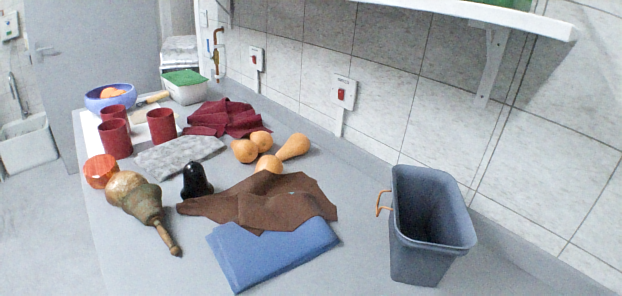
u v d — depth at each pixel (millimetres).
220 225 556
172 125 833
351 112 793
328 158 846
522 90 463
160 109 852
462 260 545
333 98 801
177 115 1022
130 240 525
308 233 555
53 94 1708
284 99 1016
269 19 942
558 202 464
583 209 432
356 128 797
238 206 627
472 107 542
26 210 1626
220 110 1041
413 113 648
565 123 424
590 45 361
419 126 646
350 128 814
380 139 744
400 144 701
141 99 1146
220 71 1350
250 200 622
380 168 744
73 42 1667
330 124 873
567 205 453
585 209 429
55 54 1615
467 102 546
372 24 654
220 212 603
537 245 512
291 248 525
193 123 939
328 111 862
